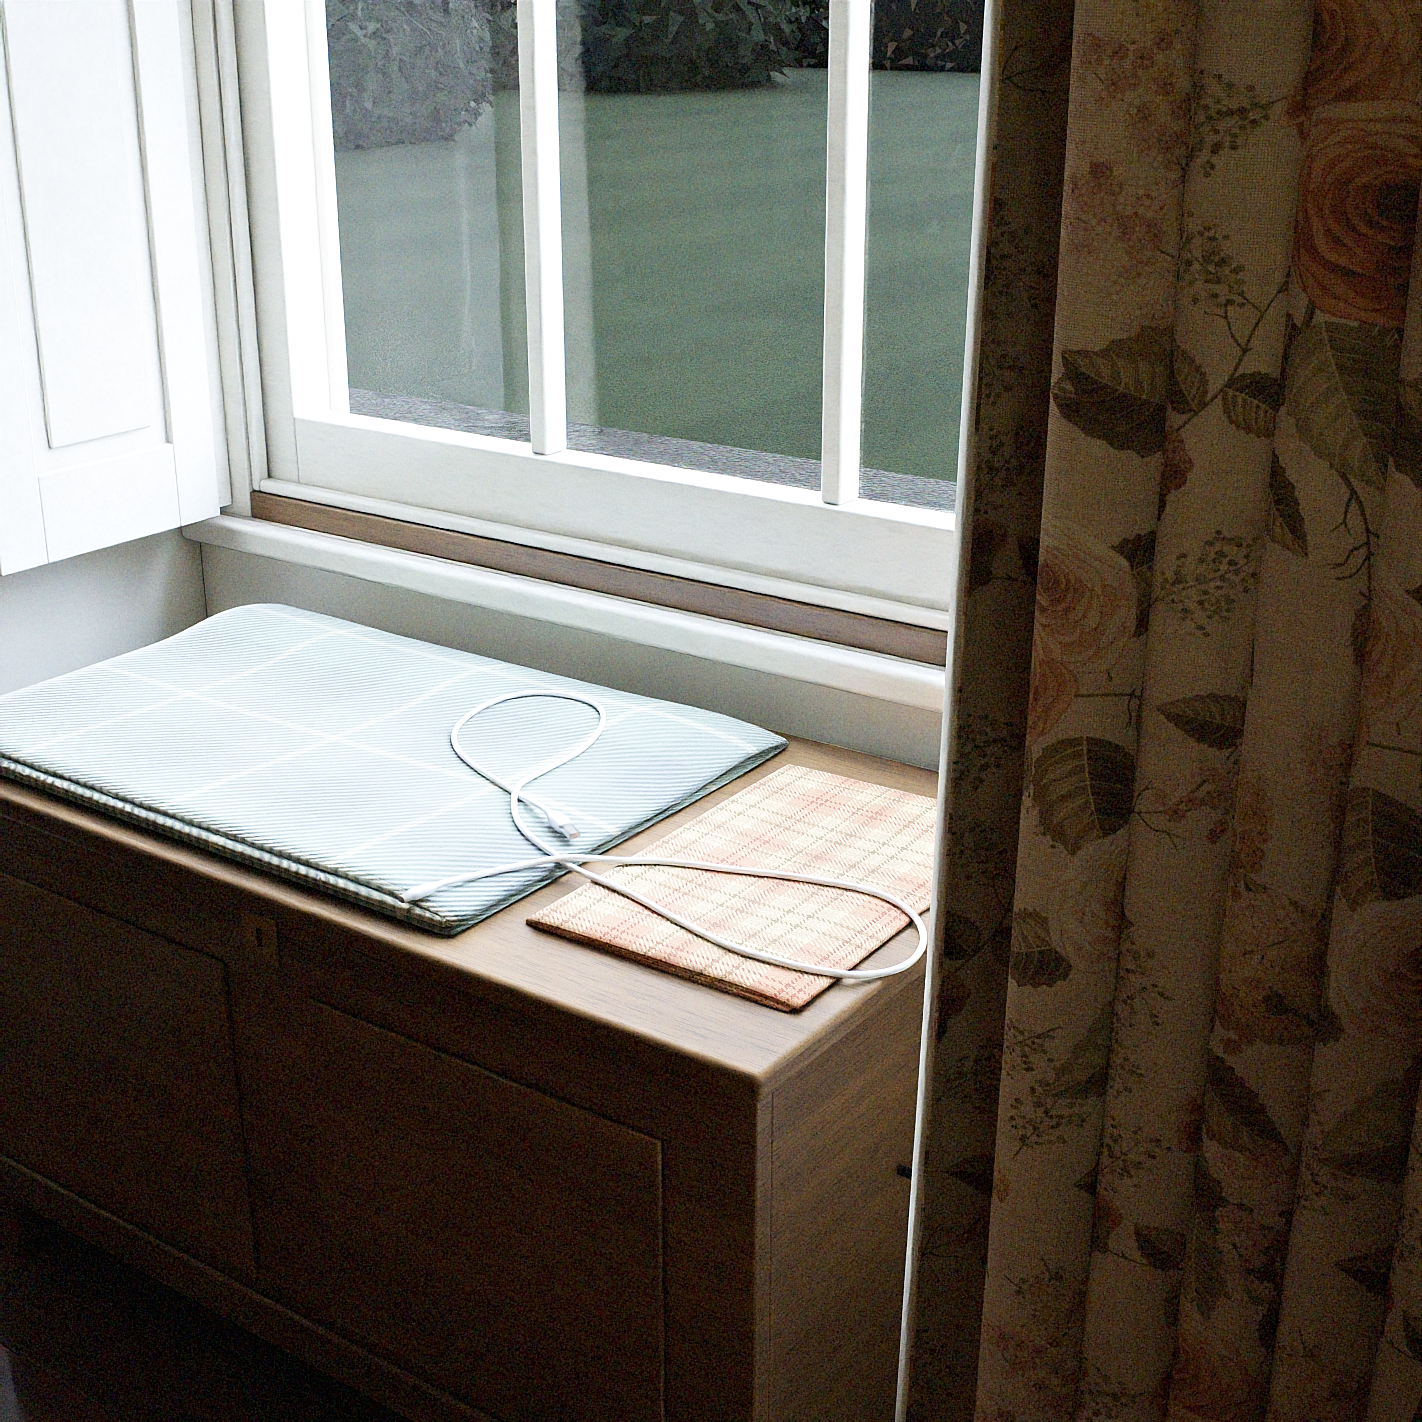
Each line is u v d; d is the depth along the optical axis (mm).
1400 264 792
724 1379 1326
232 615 1972
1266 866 897
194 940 1542
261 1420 1651
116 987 1621
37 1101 1755
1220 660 882
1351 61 772
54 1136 1755
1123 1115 978
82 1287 1820
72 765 1622
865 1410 1472
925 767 1705
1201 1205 975
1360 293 799
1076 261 845
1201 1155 970
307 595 2116
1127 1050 966
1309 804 879
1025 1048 979
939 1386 1179
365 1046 1444
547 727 1698
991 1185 1123
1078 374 860
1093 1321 1027
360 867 1432
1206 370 842
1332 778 872
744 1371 1312
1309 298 811
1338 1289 942
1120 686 904
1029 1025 974
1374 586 840
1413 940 871
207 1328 1765
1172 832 917
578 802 1554
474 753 1652
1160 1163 977
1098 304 846
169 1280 1704
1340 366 811
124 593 2126
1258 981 917
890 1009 1363
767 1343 1313
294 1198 1566
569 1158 1346
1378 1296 939
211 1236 1647
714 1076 1216
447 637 2007
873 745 1731
